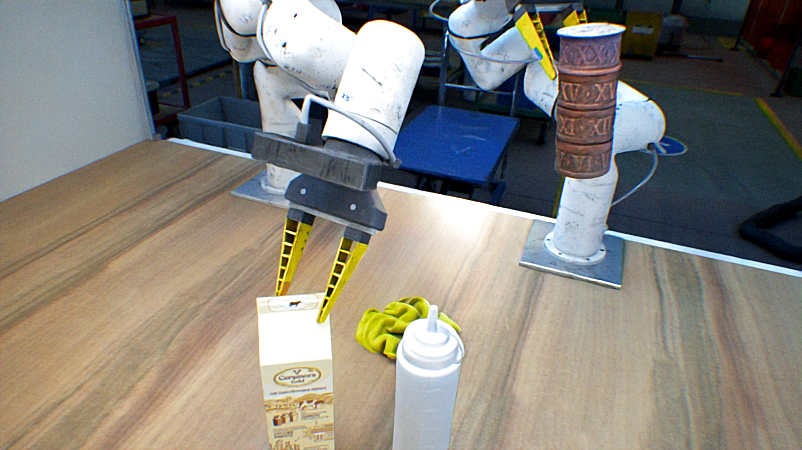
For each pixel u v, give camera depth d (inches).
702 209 128.41
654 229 118.81
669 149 162.26
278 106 46.58
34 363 31.36
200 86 196.98
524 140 163.49
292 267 22.20
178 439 27.35
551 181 138.43
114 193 50.00
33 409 28.55
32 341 32.90
